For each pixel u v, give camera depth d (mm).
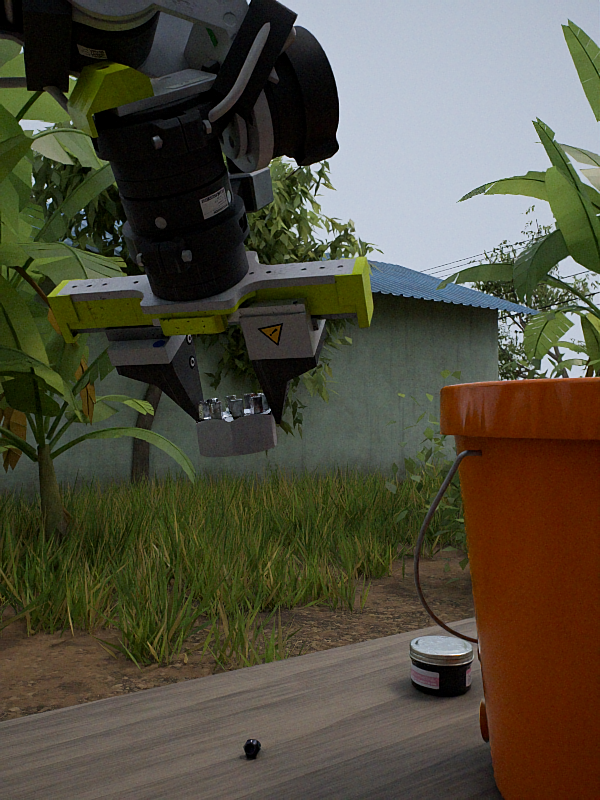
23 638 3101
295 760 531
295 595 3901
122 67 323
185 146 327
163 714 612
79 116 333
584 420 382
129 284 412
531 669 427
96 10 315
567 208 6138
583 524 395
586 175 7697
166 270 358
